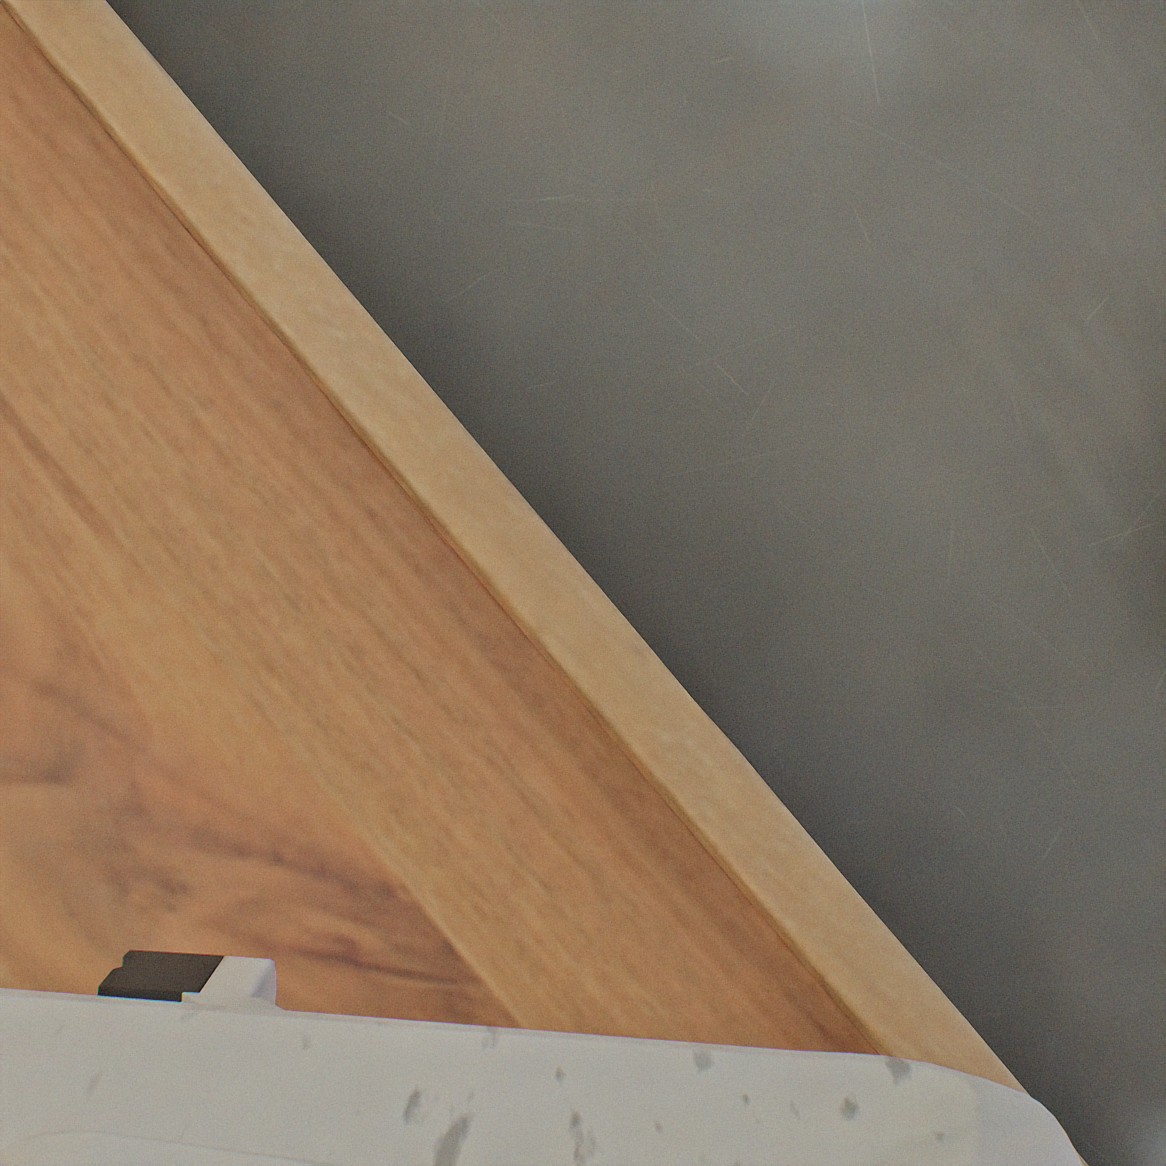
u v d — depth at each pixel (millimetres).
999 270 338
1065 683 330
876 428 337
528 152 345
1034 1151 147
